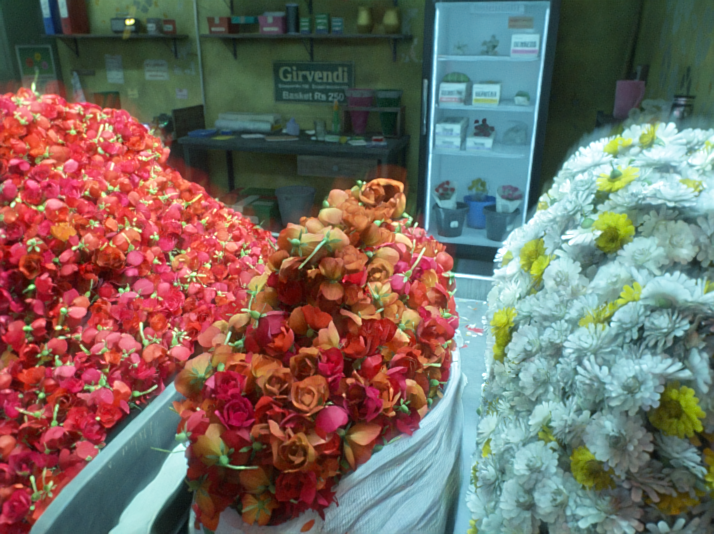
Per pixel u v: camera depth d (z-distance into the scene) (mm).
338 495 484
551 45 2973
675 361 439
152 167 1150
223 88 4276
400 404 523
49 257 879
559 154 3777
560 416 472
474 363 1090
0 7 4025
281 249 559
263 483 463
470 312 1279
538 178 3226
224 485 478
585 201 581
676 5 2532
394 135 3863
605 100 3588
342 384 512
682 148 596
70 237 898
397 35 3550
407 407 547
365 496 499
